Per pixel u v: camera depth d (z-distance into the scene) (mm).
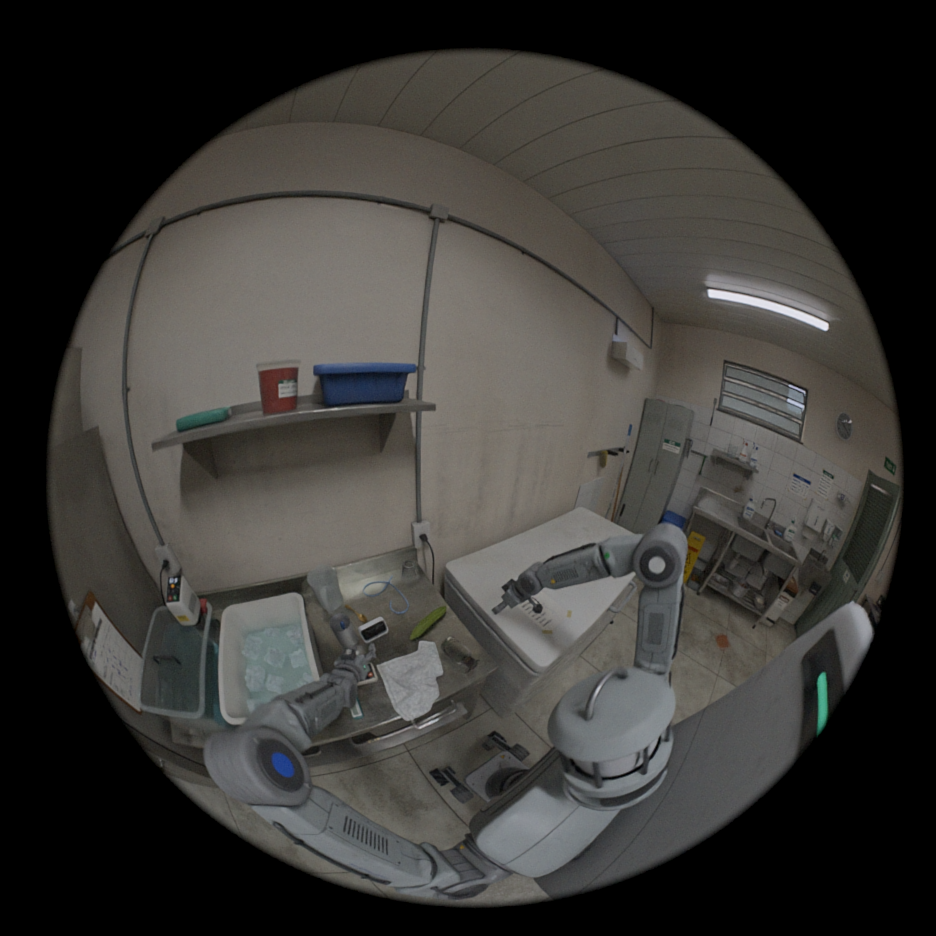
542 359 1143
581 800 82
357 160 276
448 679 587
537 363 1133
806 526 845
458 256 701
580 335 1252
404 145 300
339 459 765
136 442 239
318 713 207
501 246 765
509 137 301
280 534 701
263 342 475
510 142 333
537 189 663
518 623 808
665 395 2326
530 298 960
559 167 451
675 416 1961
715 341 1586
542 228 814
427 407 650
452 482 1092
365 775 512
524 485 1405
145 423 257
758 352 1159
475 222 654
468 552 1329
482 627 895
